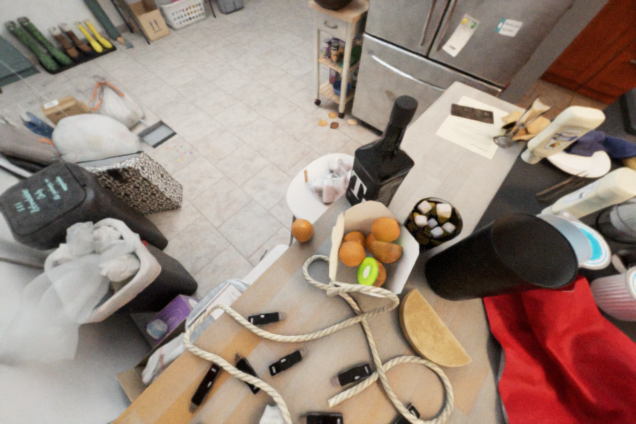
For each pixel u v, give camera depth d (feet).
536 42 3.033
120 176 3.955
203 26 9.433
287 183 5.505
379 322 1.331
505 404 1.121
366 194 1.398
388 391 1.125
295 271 1.476
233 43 8.757
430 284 1.395
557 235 0.917
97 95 5.614
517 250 1.102
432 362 1.189
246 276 4.401
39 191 2.995
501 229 1.089
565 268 0.878
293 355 1.225
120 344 3.324
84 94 7.199
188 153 5.978
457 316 1.347
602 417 1.056
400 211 1.696
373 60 4.759
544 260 0.978
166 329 3.308
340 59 5.699
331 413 1.122
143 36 9.000
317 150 6.034
